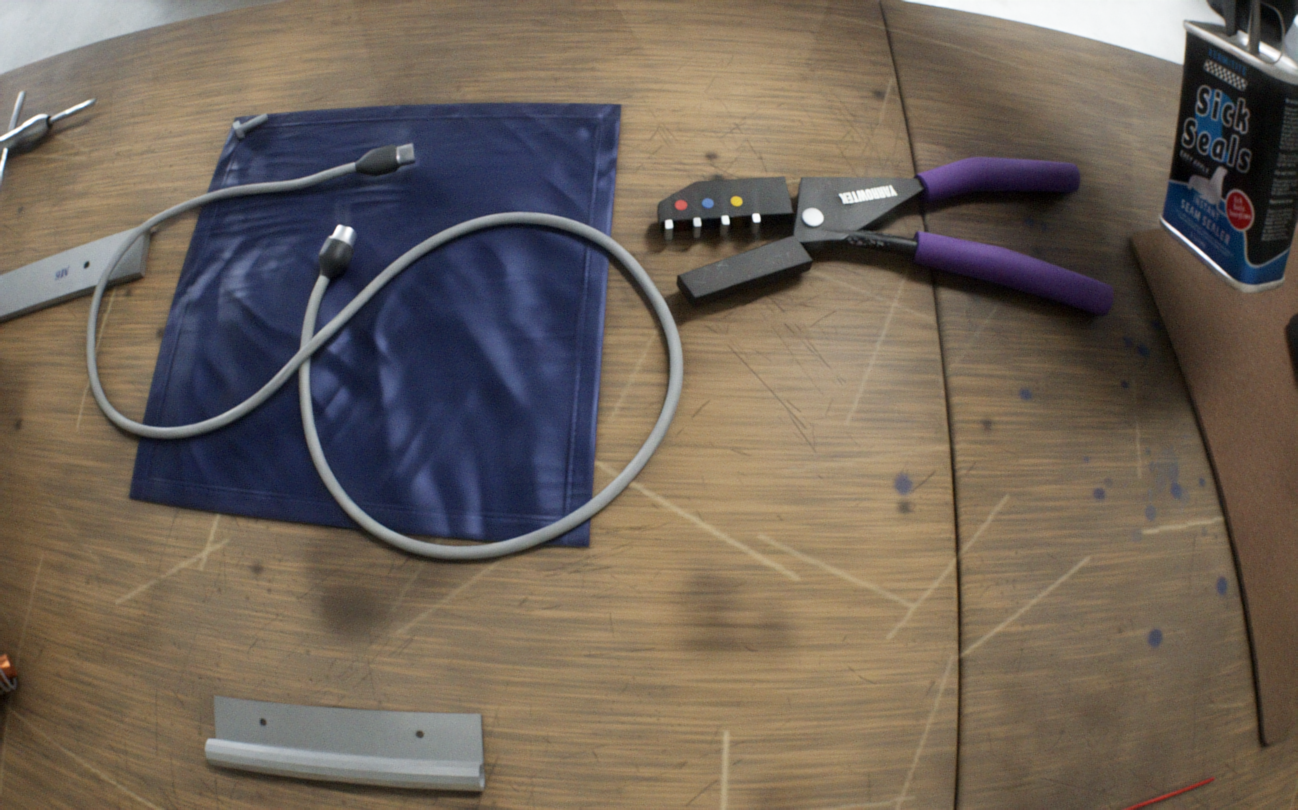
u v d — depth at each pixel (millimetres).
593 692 295
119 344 346
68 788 262
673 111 393
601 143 384
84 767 268
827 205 359
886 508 322
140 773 271
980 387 341
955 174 364
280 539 314
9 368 341
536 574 311
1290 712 272
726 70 405
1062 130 398
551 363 342
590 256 361
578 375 340
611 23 417
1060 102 406
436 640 301
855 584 310
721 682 297
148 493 318
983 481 326
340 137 387
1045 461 329
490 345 345
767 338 349
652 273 359
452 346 345
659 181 378
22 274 356
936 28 423
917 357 346
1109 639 299
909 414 336
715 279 343
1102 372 344
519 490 322
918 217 373
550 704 293
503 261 360
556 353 344
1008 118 399
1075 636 300
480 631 303
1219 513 318
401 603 306
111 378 340
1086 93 410
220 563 309
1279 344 348
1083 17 605
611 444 331
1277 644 287
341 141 386
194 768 275
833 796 279
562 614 306
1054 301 358
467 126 388
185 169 385
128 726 279
